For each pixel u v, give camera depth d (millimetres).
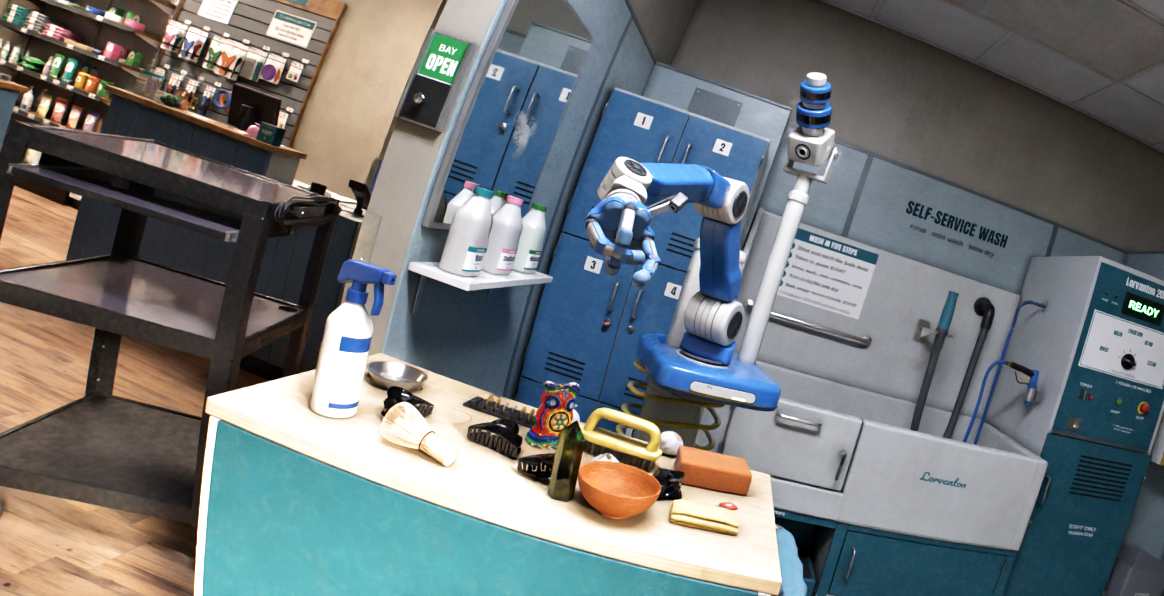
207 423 934
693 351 1364
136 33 2483
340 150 3323
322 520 536
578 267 1882
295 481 526
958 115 3103
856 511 2156
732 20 2742
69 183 694
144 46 2656
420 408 735
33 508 730
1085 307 2549
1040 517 2482
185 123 1734
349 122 3339
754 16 2774
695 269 1456
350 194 3362
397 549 569
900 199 3007
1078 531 2544
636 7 1871
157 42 2673
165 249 1714
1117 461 2597
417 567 576
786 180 2835
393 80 3442
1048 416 2534
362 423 641
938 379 3039
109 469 835
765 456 2054
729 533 811
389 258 963
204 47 2856
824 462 2119
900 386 2979
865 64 2949
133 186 882
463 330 1321
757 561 761
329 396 605
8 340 1090
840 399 2845
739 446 2026
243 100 2059
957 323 3066
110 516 866
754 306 1547
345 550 545
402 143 967
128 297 888
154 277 1048
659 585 676
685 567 690
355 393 639
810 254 2838
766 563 764
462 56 991
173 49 2730
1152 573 2654
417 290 1043
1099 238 3368
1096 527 2573
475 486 641
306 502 530
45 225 1903
